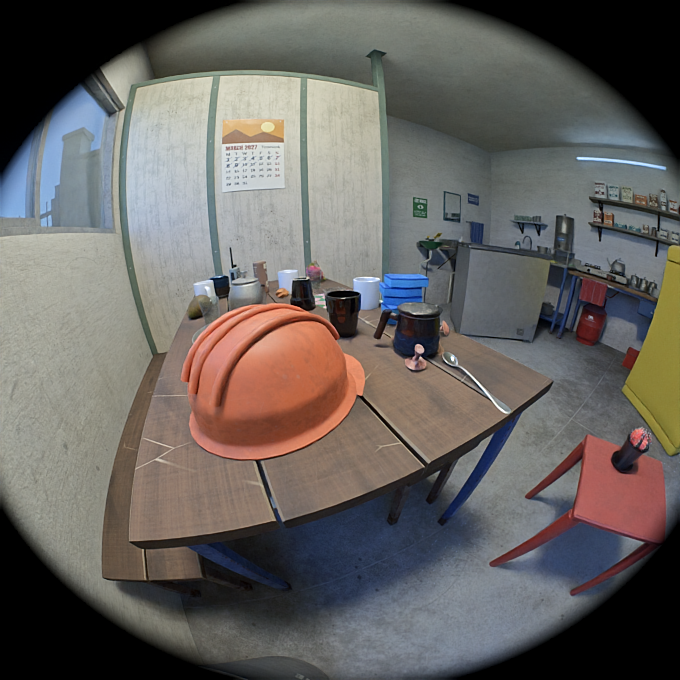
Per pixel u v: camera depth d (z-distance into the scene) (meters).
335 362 0.333
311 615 0.403
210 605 0.378
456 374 0.429
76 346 0.495
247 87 0.749
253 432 0.262
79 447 0.385
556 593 0.298
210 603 0.385
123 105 0.485
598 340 2.111
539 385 0.374
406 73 1.057
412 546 0.648
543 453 0.945
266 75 0.738
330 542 0.681
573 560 0.394
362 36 0.628
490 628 0.269
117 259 0.837
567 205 1.993
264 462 0.263
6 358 0.202
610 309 1.898
